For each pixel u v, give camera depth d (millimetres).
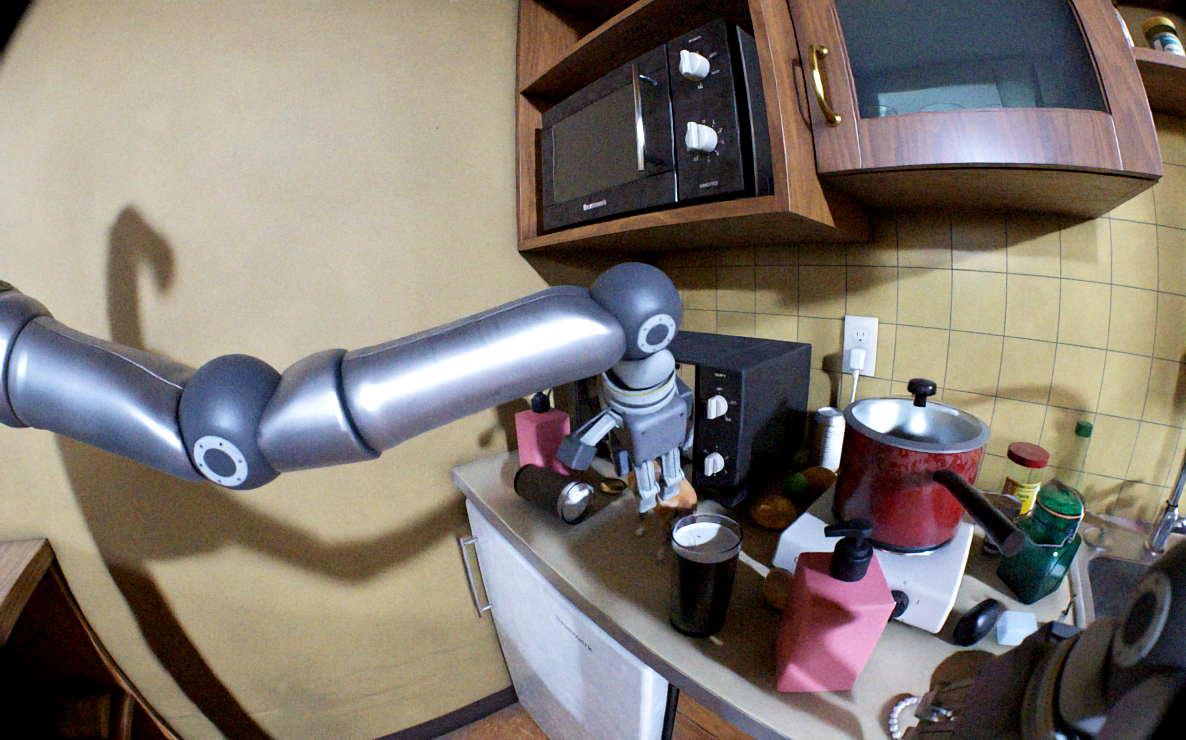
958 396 537
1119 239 247
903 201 497
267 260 519
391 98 608
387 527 703
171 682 309
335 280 606
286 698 508
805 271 759
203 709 345
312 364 212
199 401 162
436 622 779
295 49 458
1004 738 51
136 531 342
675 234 628
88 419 109
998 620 237
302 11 438
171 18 254
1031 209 358
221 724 365
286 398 194
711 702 280
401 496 722
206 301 452
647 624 380
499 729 830
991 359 481
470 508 750
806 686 252
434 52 638
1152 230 183
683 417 343
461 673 826
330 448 207
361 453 221
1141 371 232
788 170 372
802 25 373
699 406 589
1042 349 399
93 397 113
